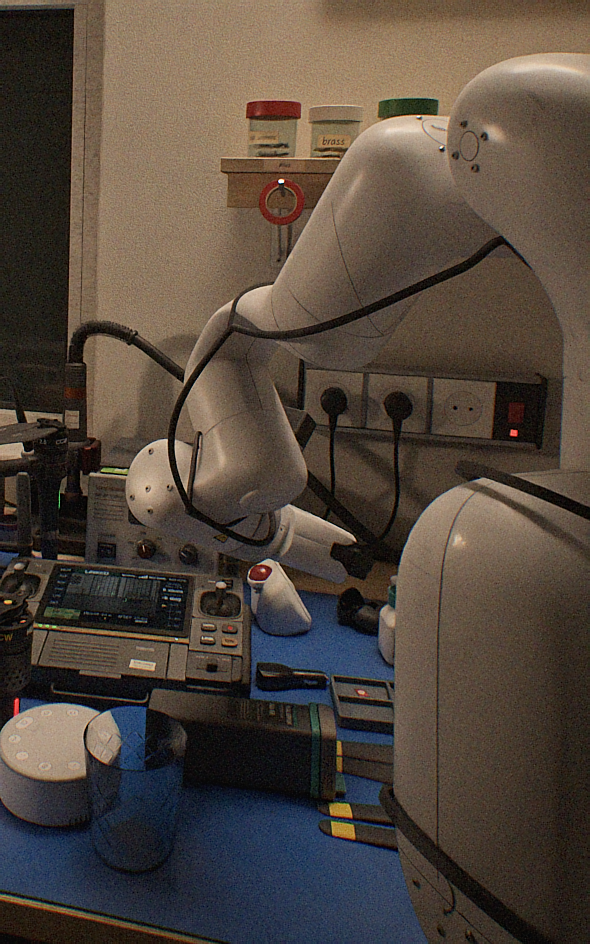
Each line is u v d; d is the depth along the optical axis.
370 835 0.728
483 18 1.237
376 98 1.280
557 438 1.279
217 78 1.328
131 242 1.388
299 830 0.737
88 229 1.480
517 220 0.376
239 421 0.666
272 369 1.361
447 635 0.339
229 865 0.696
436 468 1.323
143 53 1.349
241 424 0.664
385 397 1.275
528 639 0.311
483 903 0.323
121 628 0.958
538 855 0.313
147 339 1.401
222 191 1.346
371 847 0.722
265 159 1.082
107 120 1.374
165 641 0.942
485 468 0.344
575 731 0.304
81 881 0.676
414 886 0.365
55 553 1.214
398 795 0.377
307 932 0.639
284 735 0.770
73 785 0.725
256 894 0.670
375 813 0.753
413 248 0.498
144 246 1.384
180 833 0.728
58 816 0.727
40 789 0.725
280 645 1.039
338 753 0.837
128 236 1.388
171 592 1.018
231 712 0.793
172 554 1.200
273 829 0.737
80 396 1.321
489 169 0.380
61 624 0.966
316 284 0.540
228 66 1.322
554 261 0.366
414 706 0.360
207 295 1.370
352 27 1.276
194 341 1.384
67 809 0.727
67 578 1.045
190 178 1.355
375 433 1.288
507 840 0.320
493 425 1.252
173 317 1.387
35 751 0.757
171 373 1.285
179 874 0.686
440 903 0.348
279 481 0.643
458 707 0.335
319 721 0.780
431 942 0.360
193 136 1.346
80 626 0.963
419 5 1.253
